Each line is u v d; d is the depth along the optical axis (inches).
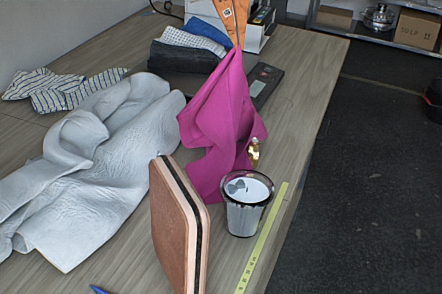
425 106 114.21
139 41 54.13
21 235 26.13
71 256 25.85
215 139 32.13
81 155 32.42
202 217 20.20
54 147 31.40
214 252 28.06
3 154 34.41
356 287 68.98
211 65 43.72
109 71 46.54
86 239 26.61
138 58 50.15
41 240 25.93
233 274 26.75
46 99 39.86
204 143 34.84
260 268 27.26
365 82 128.81
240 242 28.90
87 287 25.11
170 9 64.51
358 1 156.22
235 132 30.00
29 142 35.95
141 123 34.80
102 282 25.50
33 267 25.87
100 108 35.58
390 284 69.75
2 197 27.54
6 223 26.87
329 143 101.44
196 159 35.72
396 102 120.33
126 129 34.59
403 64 142.48
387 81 130.73
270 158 36.53
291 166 35.86
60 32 48.76
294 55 53.90
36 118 38.90
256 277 26.68
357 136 104.73
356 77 131.04
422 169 95.88
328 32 160.27
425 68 141.64
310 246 75.58
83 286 25.14
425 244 77.42
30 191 28.00
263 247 28.68
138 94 40.63
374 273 71.48
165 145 34.04
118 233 28.73
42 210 27.84
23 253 26.45
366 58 143.57
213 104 30.32
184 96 37.88
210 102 30.50
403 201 86.70
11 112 39.43
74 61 48.61
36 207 27.98
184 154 36.14
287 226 67.10
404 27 140.89
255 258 27.87
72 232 26.54
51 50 48.21
